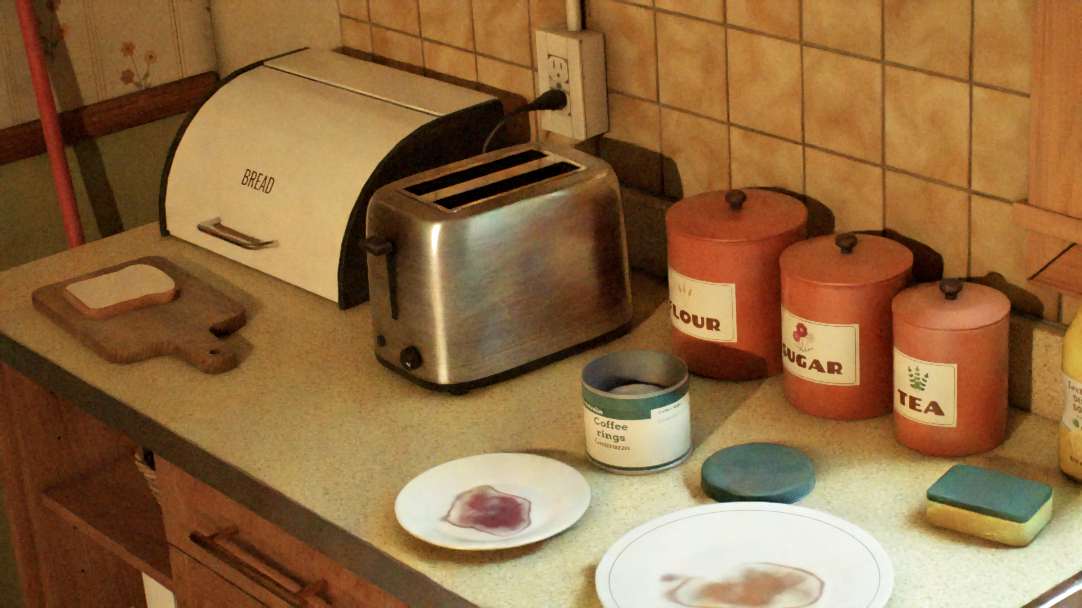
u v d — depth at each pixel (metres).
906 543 1.841
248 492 2.051
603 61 2.416
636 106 2.404
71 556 2.718
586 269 2.214
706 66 2.293
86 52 2.959
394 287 2.172
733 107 2.279
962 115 2.034
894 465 1.974
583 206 2.191
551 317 2.203
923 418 1.974
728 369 2.160
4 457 2.640
